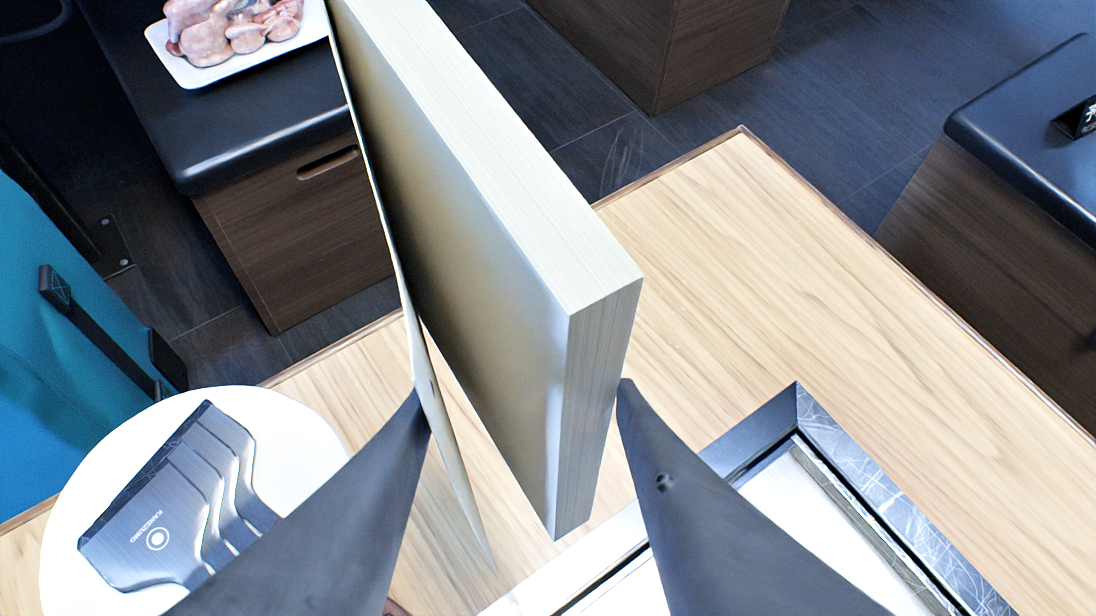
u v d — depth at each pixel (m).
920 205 1.171
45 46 1.633
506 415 0.209
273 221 1.052
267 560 0.081
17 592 0.379
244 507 0.373
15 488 0.871
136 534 0.359
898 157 1.575
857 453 0.446
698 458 0.111
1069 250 0.992
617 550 0.407
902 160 1.570
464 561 0.402
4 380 0.709
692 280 0.514
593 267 0.113
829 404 0.467
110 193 1.408
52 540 0.352
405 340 0.476
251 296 1.140
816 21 1.826
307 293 1.221
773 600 0.075
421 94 0.132
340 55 0.178
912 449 0.452
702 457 0.439
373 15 0.143
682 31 1.428
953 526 0.426
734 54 1.613
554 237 0.116
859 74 1.721
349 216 1.146
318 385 0.455
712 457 0.440
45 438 0.806
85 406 0.825
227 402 0.400
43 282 0.770
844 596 0.076
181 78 0.958
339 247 1.186
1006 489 0.441
